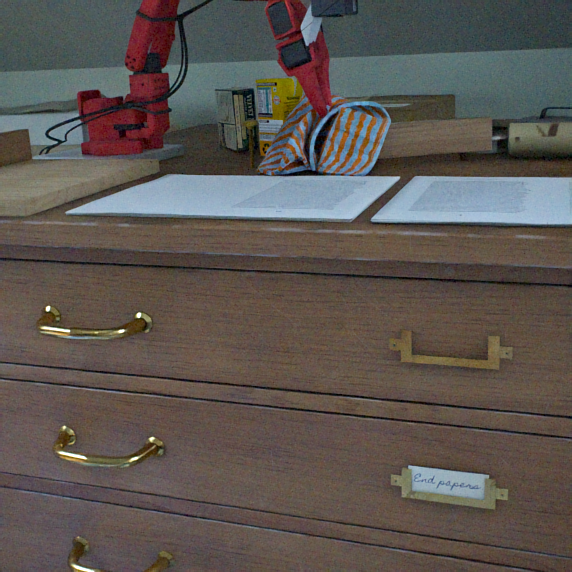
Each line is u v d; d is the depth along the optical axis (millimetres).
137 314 741
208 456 762
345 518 731
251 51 1567
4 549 884
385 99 1293
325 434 714
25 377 808
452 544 703
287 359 706
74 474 822
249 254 676
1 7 1543
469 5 1336
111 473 806
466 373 656
